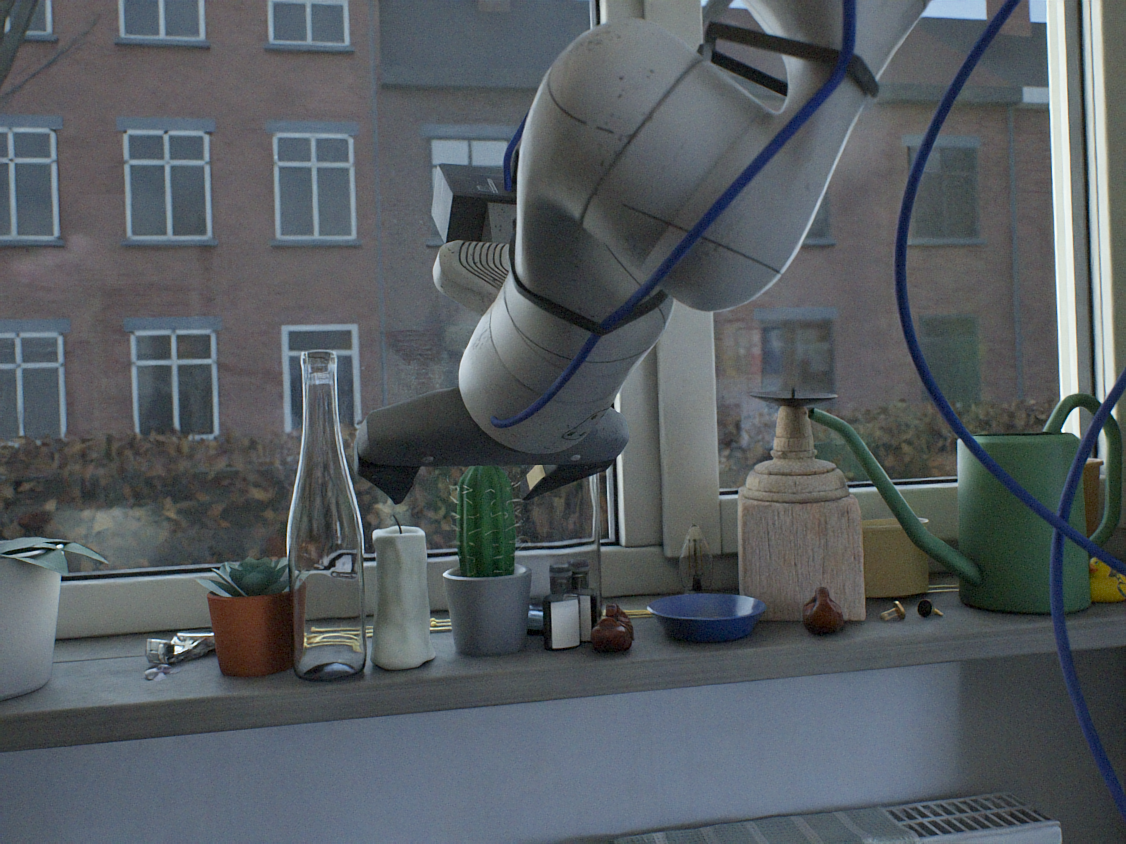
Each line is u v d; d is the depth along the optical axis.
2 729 0.699
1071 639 0.870
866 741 1.003
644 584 1.056
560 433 0.440
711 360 1.050
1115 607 0.917
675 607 0.909
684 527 1.043
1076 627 0.871
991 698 1.032
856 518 0.893
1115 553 1.171
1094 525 1.039
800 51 0.289
